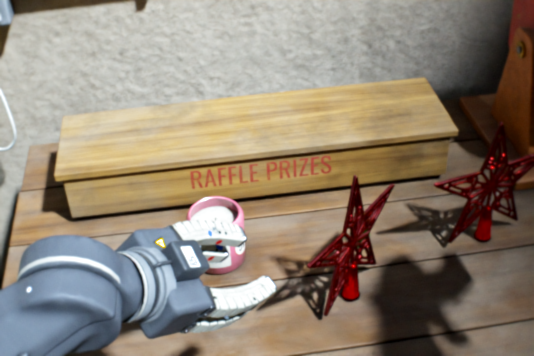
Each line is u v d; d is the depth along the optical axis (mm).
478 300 1027
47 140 1463
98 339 622
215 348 981
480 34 1456
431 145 1199
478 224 1115
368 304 1032
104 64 1386
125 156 1161
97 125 1236
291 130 1200
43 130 1448
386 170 1216
